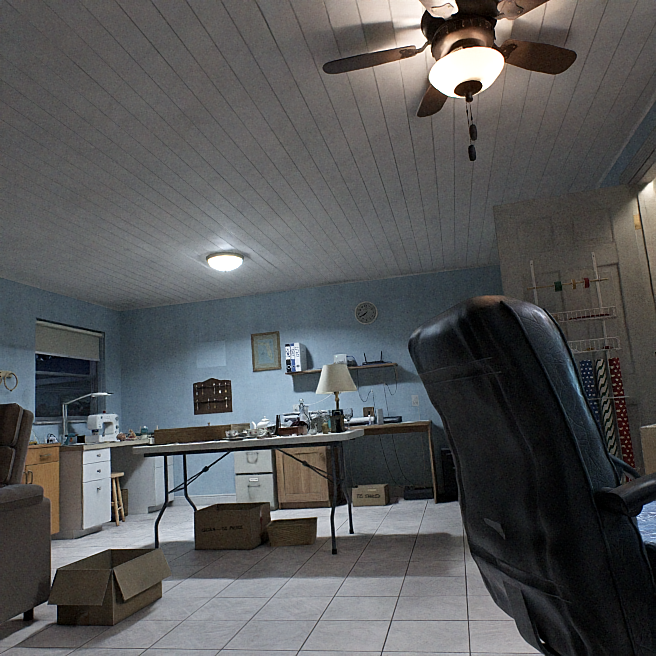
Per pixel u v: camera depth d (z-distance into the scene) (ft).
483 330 2.996
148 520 17.829
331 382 13.390
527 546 3.115
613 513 2.782
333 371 13.511
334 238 15.353
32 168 10.103
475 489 3.732
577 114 9.617
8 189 10.877
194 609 8.824
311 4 6.600
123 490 19.088
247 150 10.029
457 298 19.494
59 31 6.736
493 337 2.940
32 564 8.791
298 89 8.286
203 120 8.932
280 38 7.149
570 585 2.810
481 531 3.637
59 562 12.816
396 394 19.515
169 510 19.664
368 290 20.210
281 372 20.509
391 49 6.968
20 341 16.958
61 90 7.888
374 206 13.198
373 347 19.902
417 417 19.261
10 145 9.259
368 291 20.205
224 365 21.021
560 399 2.847
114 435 18.612
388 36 7.262
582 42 7.677
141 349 21.845
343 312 20.303
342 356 19.606
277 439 12.125
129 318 22.133
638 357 10.386
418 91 8.569
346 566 10.673
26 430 9.759
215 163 10.433
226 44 7.186
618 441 10.317
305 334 20.501
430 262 18.615
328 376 13.496
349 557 11.335
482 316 2.975
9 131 8.835
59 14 6.464
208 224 13.572
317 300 20.572
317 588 9.434
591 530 2.764
